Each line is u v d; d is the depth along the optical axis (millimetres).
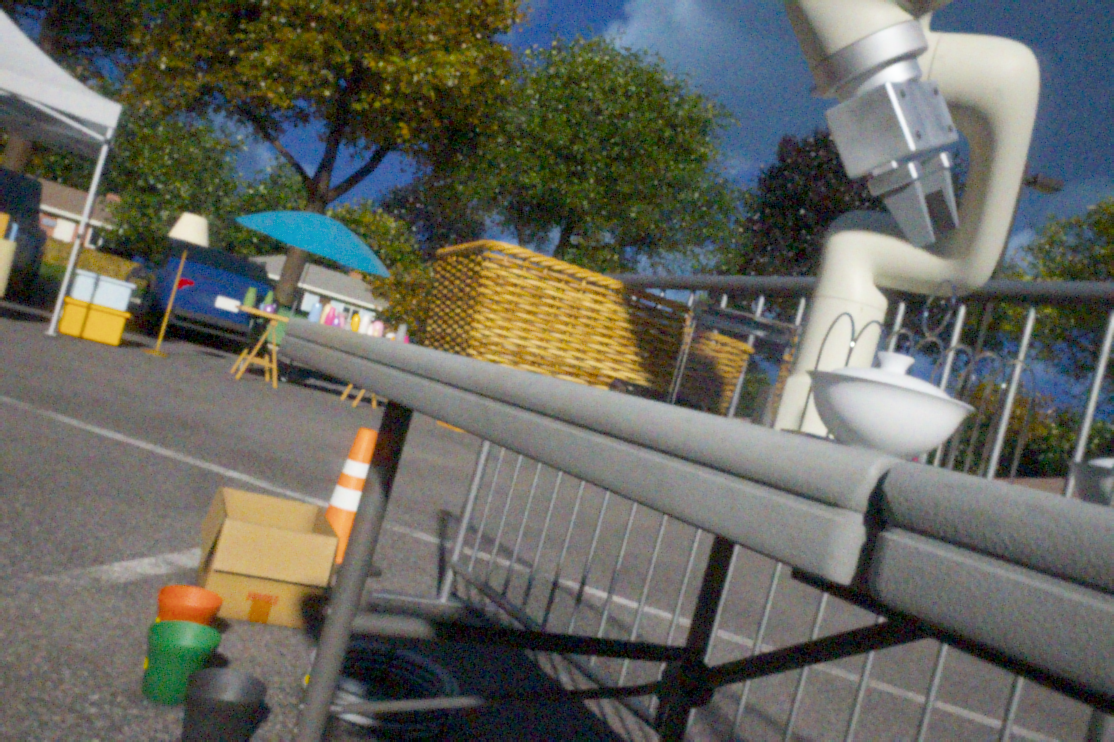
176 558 2466
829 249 955
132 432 4336
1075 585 238
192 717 1401
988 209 833
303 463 4846
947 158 646
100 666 1658
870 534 303
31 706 1442
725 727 2304
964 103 780
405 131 23057
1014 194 837
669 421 399
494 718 1933
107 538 2477
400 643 2264
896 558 284
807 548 316
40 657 1627
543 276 906
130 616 1946
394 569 3024
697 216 29836
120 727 1453
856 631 631
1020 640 246
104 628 1841
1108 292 1220
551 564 3890
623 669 1923
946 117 648
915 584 276
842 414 514
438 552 3495
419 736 1713
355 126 29812
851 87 610
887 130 570
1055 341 29443
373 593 2614
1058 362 30591
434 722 1739
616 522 6048
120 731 1440
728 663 726
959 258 881
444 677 1894
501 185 29871
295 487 4056
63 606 1899
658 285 2163
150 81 26190
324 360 878
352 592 845
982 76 764
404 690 1953
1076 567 237
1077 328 29101
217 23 25323
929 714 1305
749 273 35177
